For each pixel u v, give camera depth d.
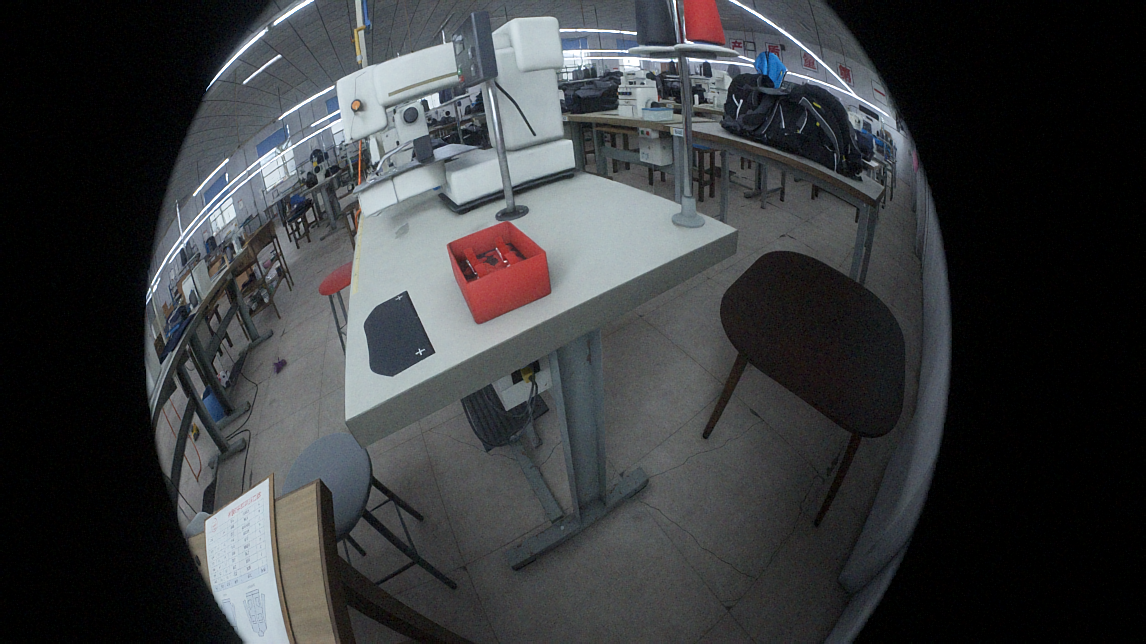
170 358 0.673
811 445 0.925
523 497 1.043
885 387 0.513
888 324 0.657
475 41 0.418
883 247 1.877
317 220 5.058
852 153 0.809
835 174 0.841
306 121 9.693
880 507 0.520
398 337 0.406
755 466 0.947
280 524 0.262
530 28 0.602
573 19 11.094
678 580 0.753
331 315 2.236
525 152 0.739
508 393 0.677
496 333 0.380
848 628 0.299
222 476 1.121
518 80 0.667
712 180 2.713
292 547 0.242
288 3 1.881
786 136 1.034
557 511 0.923
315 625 0.180
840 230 2.153
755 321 0.800
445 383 0.352
